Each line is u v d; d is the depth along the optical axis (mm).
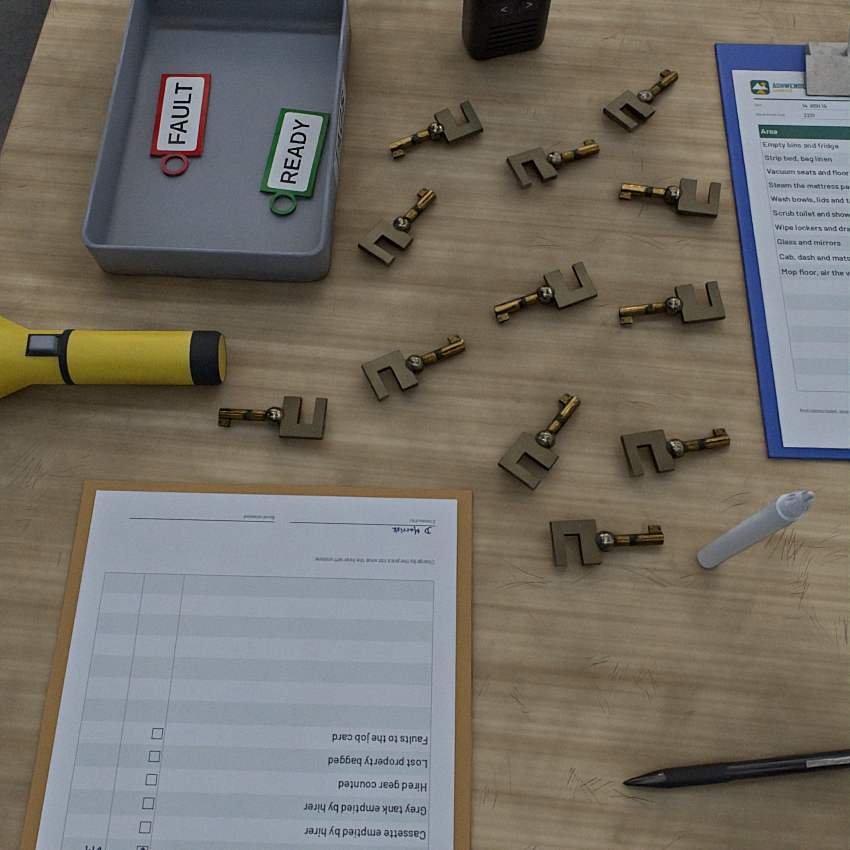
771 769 421
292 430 485
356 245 540
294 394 503
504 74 590
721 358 511
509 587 462
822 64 579
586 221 546
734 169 557
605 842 417
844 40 601
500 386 505
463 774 425
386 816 417
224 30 600
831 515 476
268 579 459
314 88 581
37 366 473
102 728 432
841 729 435
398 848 412
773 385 502
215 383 489
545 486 482
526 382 506
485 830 419
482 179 558
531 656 449
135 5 569
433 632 449
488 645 451
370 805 419
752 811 422
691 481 483
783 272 528
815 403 496
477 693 442
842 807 422
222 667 443
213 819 417
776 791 425
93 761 426
